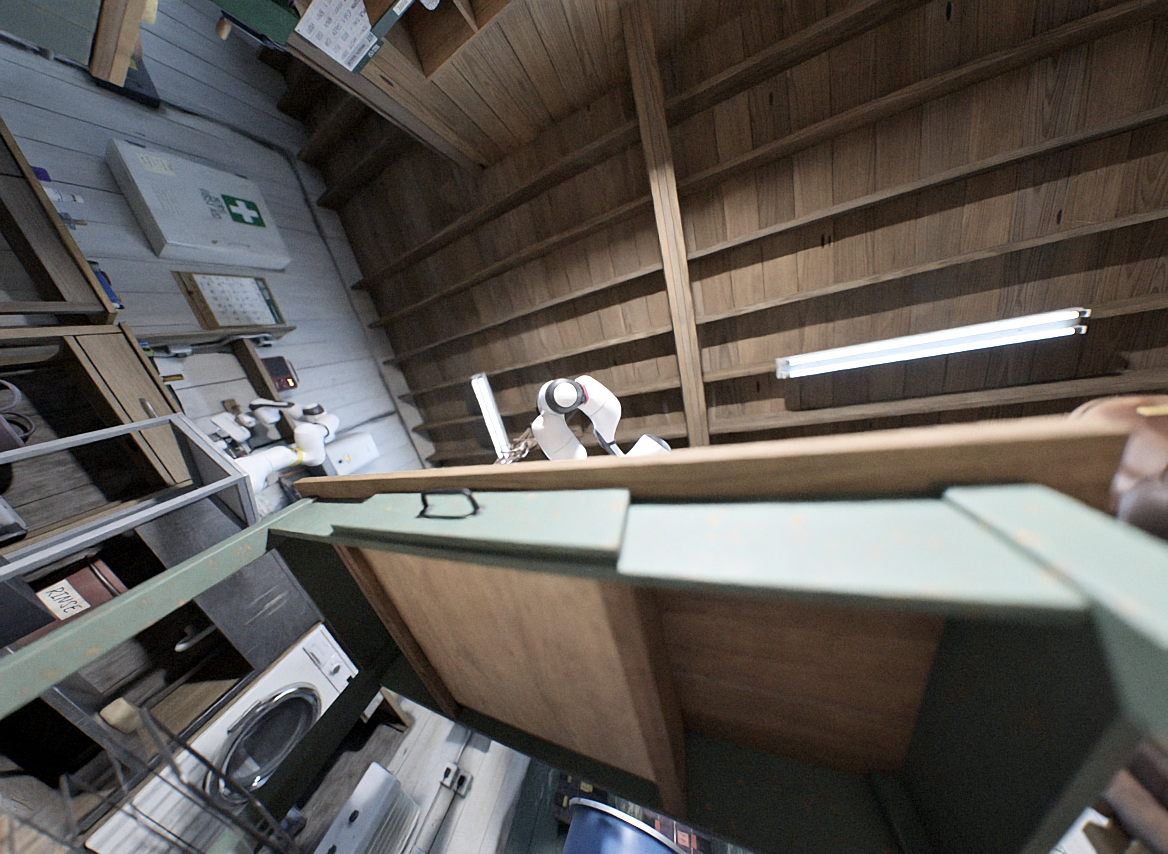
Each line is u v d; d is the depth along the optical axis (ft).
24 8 1.374
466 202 6.777
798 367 5.019
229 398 5.661
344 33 3.093
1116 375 3.927
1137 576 0.467
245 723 3.921
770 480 1.002
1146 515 0.872
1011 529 0.618
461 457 9.351
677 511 1.068
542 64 4.184
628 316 6.443
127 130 4.715
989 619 0.785
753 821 1.350
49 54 1.629
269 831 1.769
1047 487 0.725
